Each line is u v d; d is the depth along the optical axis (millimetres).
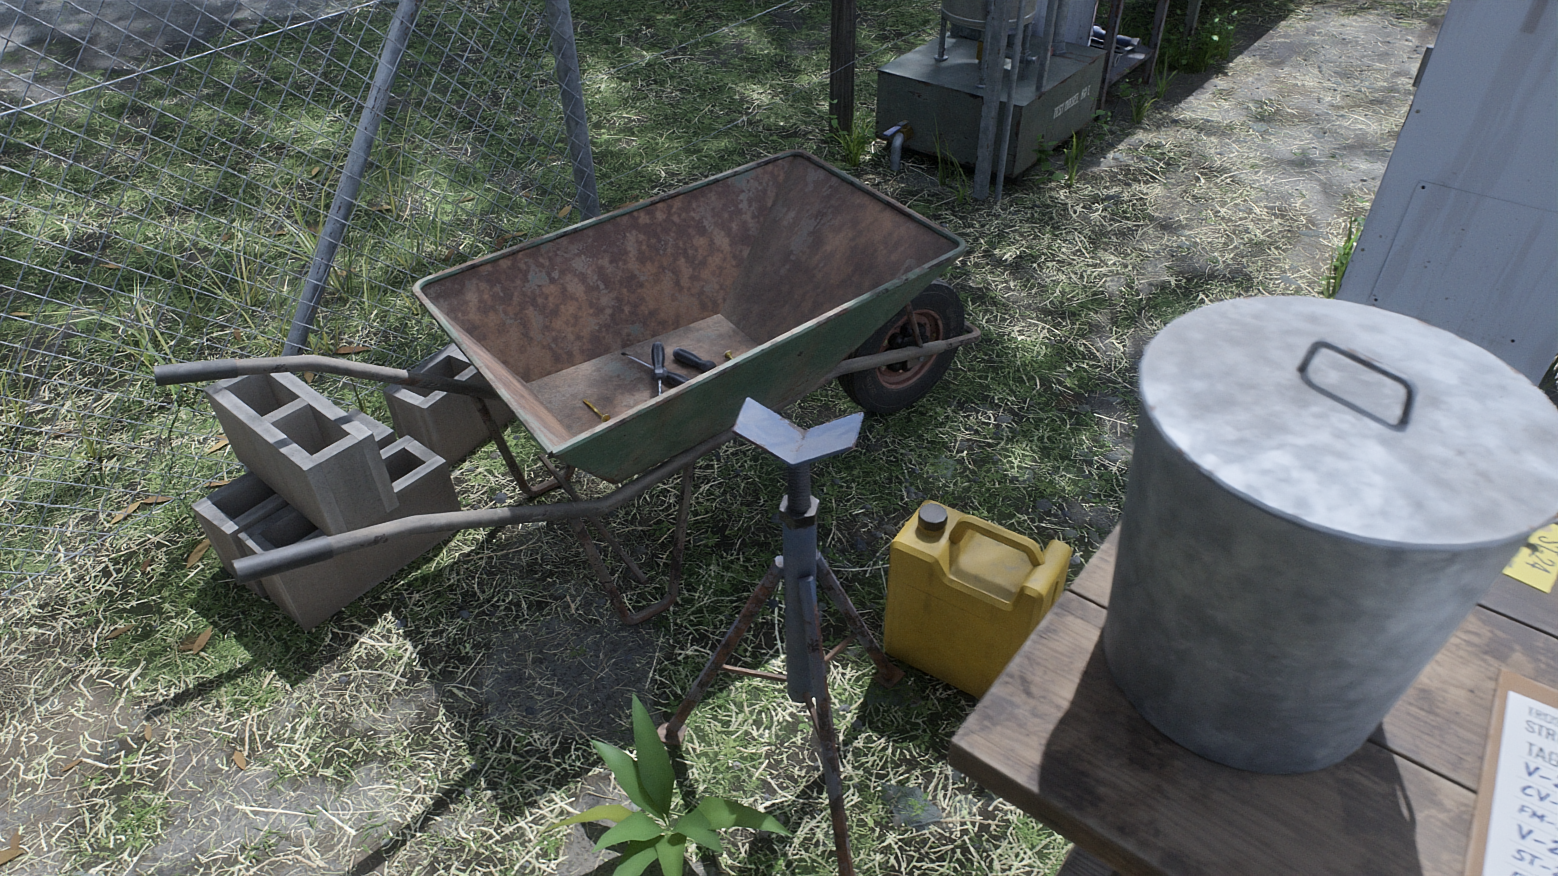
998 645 1739
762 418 1304
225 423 2030
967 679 1842
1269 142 3686
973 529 1701
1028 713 900
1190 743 860
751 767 1765
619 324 2153
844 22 3513
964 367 2658
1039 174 3503
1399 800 830
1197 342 797
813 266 2150
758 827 1500
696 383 1663
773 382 1894
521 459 2407
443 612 2048
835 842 1558
